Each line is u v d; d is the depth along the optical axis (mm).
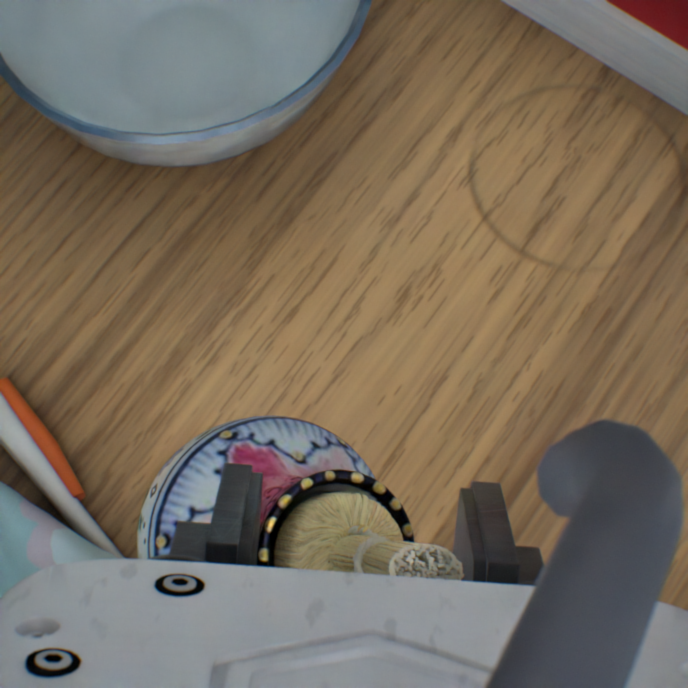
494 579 248
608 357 446
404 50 491
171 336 451
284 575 208
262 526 284
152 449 437
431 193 469
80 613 193
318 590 204
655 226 463
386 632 193
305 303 455
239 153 445
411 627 195
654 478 103
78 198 471
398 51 491
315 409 441
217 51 484
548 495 128
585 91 484
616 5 461
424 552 261
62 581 202
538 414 439
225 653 185
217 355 448
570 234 463
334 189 471
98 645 185
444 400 441
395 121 480
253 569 209
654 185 469
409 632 193
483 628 196
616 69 487
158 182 473
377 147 476
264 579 206
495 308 453
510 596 207
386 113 482
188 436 438
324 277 458
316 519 283
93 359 449
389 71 488
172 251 463
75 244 464
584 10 474
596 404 440
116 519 428
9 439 428
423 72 488
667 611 207
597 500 99
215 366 447
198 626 191
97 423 440
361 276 458
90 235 466
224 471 277
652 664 191
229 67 482
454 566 263
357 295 456
